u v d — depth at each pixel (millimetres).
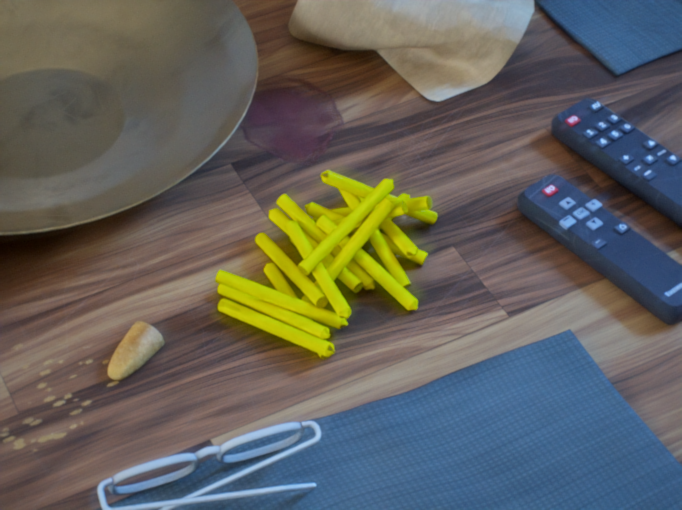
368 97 1205
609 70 1221
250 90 1138
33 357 1030
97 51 1236
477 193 1129
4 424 992
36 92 1212
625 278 1046
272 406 997
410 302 1045
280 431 931
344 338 1036
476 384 1002
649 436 970
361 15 1190
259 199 1129
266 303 1041
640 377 1007
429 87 1208
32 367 1024
